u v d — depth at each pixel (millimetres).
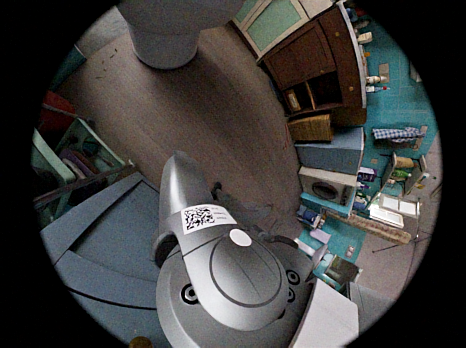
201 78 589
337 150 858
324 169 1225
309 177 1356
